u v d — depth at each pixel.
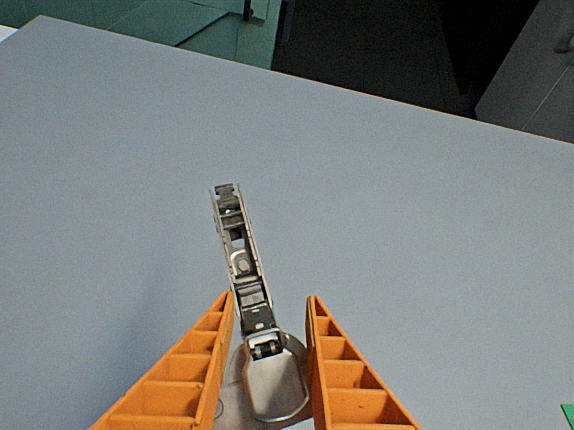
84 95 0.510
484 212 0.492
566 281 0.440
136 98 0.524
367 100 0.617
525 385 0.352
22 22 0.873
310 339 0.160
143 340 0.321
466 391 0.339
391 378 0.335
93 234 0.378
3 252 0.351
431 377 0.342
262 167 0.478
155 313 0.338
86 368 0.301
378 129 0.571
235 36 0.822
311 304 0.178
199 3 0.769
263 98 0.573
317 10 3.056
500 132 0.621
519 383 0.352
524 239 0.473
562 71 1.481
